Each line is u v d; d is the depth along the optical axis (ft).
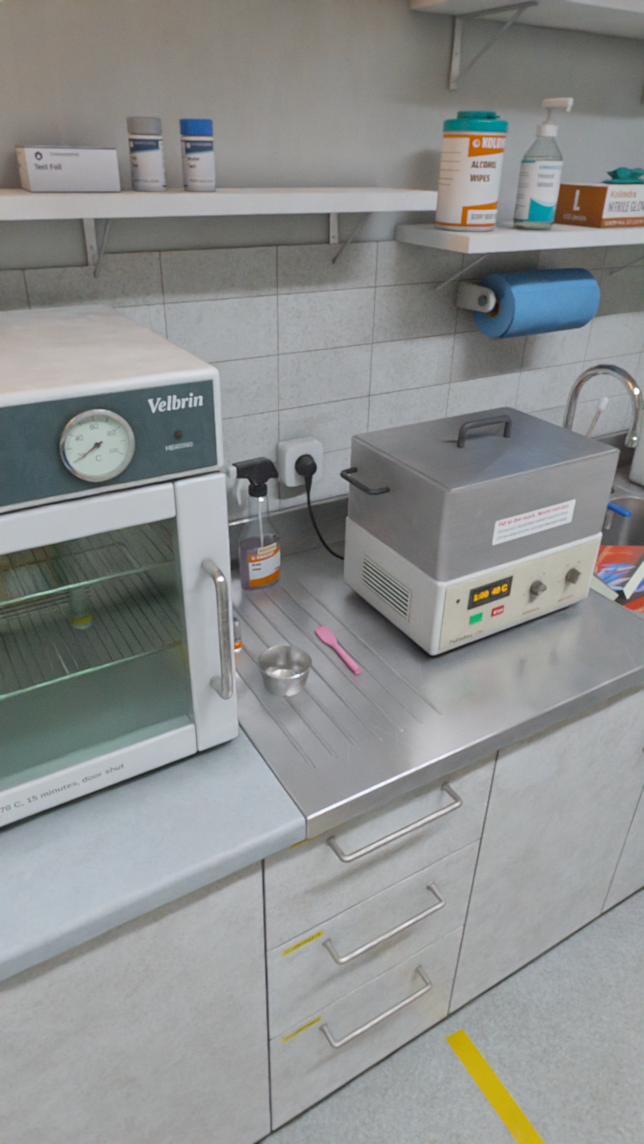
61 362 2.429
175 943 2.979
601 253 5.123
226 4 3.296
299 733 3.357
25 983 2.632
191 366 2.416
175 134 3.424
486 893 4.289
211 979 3.225
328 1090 4.375
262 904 3.173
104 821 2.899
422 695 3.592
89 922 2.545
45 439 2.215
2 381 2.222
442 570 3.554
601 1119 4.605
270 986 3.507
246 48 3.417
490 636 4.061
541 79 4.292
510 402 5.314
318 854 3.222
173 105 3.366
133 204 2.981
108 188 3.023
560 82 4.368
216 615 2.861
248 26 3.381
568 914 5.133
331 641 3.954
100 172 2.984
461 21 3.873
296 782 3.097
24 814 2.810
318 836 3.161
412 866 3.698
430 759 3.229
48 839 2.819
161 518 2.547
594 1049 4.965
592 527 4.018
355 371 4.503
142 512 2.497
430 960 4.302
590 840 4.743
